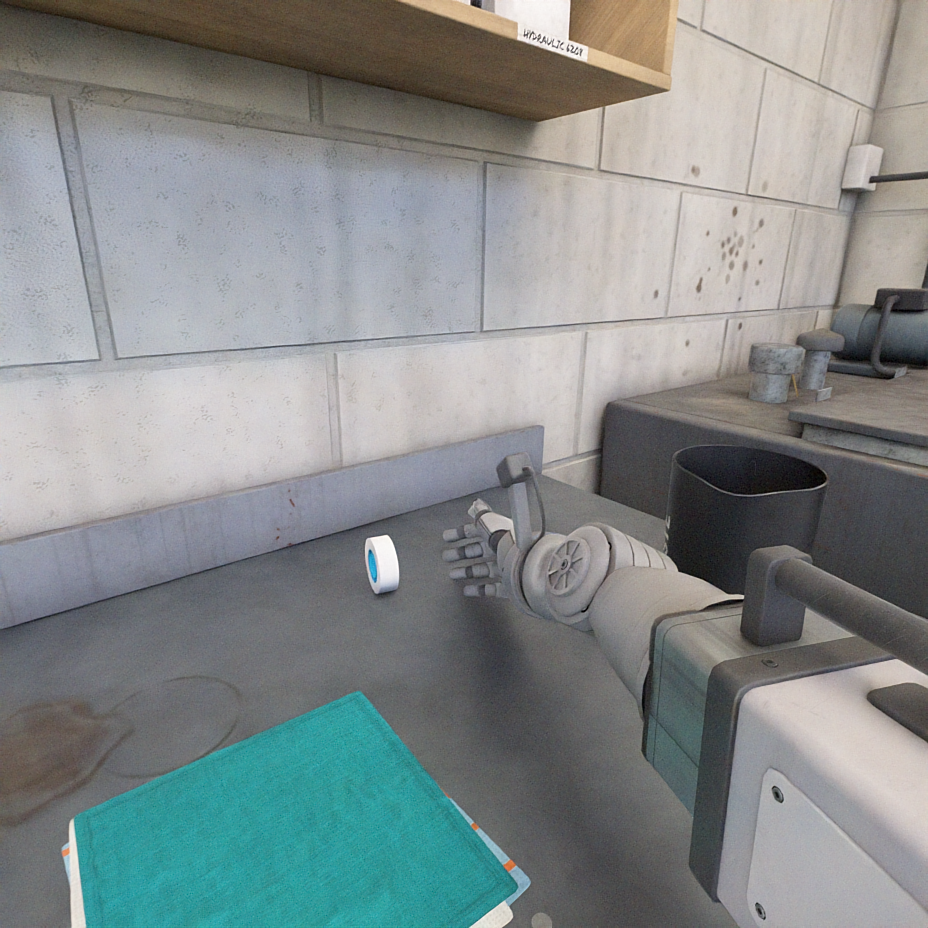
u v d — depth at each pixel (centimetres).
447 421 82.1
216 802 36.1
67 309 51.6
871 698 19.0
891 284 144.2
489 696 45.9
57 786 37.5
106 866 32.2
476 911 30.3
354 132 63.8
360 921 29.7
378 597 59.2
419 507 80.5
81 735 41.5
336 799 36.5
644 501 98.7
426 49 52.2
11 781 37.8
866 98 135.8
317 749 40.2
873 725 18.0
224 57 54.1
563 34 59.4
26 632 52.9
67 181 49.5
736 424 87.7
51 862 32.8
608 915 30.5
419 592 60.3
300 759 39.4
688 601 28.2
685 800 24.8
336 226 64.9
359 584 61.6
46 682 46.7
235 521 64.5
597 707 44.9
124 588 59.0
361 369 71.5
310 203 62.5
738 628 25.2
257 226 59.7
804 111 120.1
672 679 25.1
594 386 100.5
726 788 20.7
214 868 32.2
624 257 96.7
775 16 105.5
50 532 54.2
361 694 45.4
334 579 62.5
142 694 45.6
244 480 65.8
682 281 108.8
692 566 48.0
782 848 18.3
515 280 83.2
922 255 138.5
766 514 43.4
